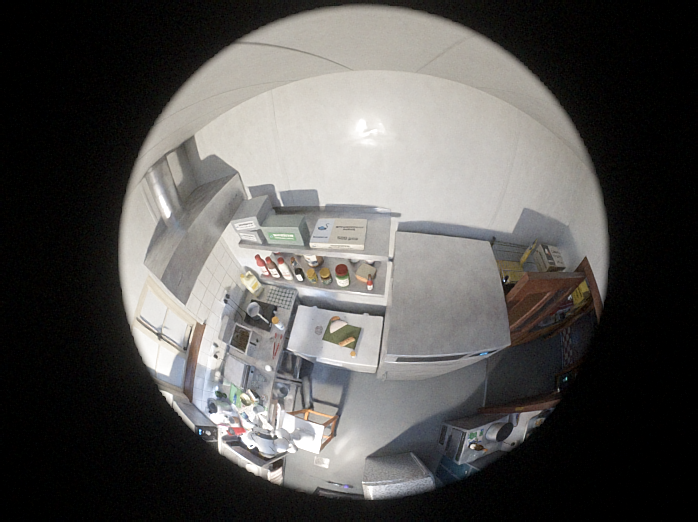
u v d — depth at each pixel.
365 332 1.661
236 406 0.950
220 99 0.244
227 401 0.955
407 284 0.830
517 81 0.106
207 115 0.344
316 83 0.532
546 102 0.097
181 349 0.781
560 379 0.908
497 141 0.590
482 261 0.885
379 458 1.067
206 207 0.697
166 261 0.450
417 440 1.293
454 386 1.801
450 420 1.430
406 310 0.750
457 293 0.780
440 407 1.620
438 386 1.851
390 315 0.742
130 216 0.279
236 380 1.047
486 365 1.894
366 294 1.154
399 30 0.083
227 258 1.549
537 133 0.426
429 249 0.954
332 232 0.935
